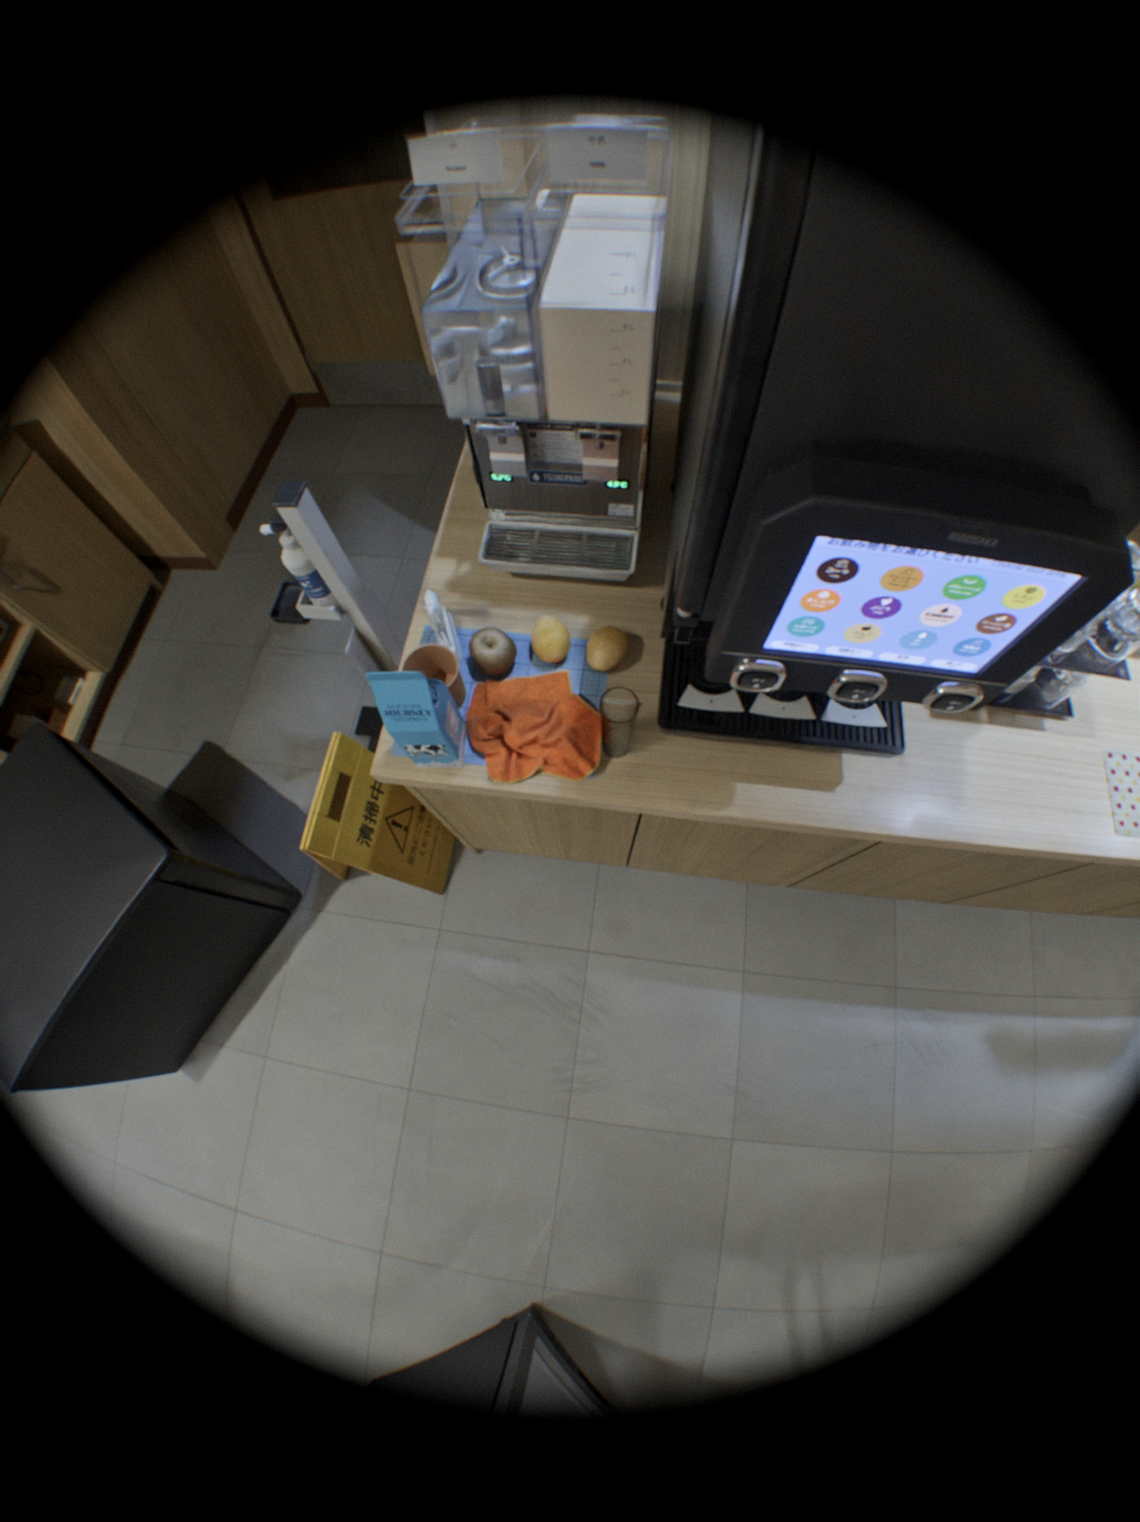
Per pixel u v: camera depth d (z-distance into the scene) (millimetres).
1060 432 364
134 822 1175
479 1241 1401
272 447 2471
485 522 1184
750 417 411
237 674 2068
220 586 2225
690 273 1055
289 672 2058
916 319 320
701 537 539
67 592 1769
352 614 1179
